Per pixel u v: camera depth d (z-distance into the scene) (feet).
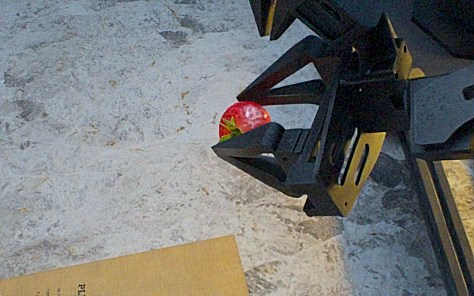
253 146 1.295
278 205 2.422
